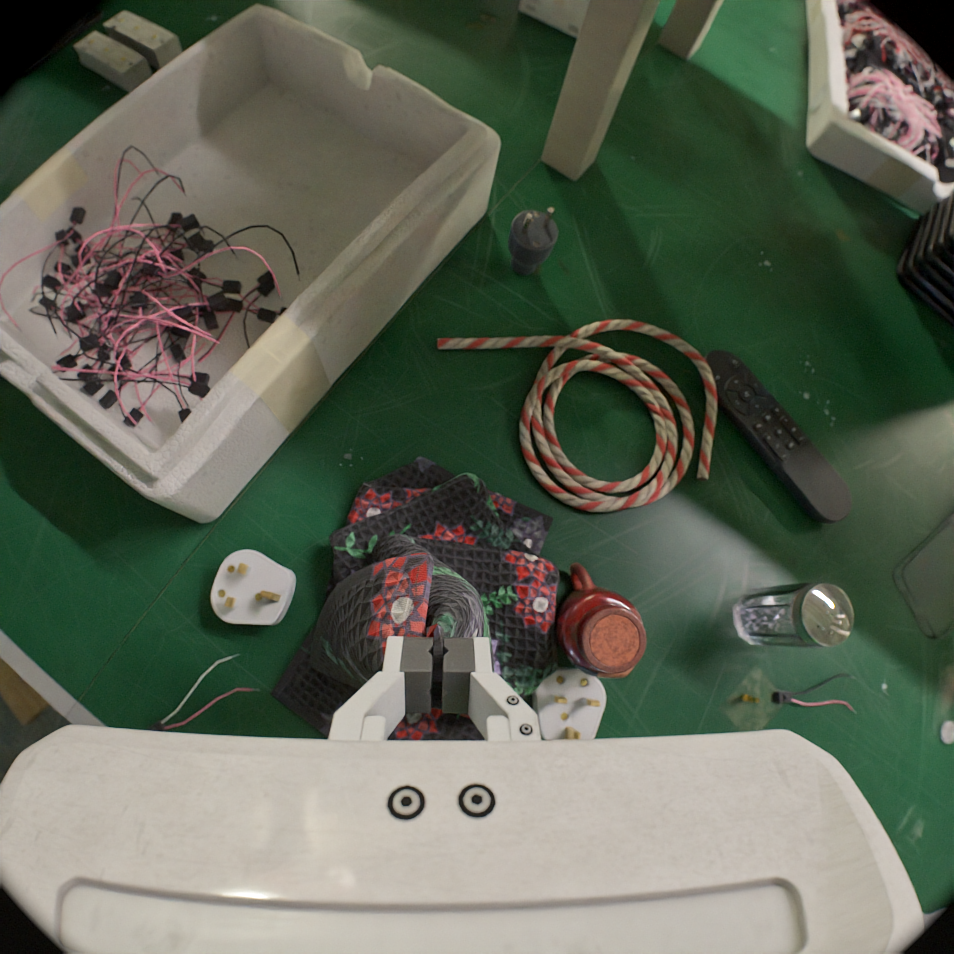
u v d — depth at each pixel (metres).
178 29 0.479
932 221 0.511
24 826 0.093
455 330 0.436
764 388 0.447
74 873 0.088
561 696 0.350
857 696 0.410
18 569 0.349
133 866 0.092
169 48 0.450
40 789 0.102
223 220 0.408
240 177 0.419
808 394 0.469
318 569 0.378
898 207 0.552
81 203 0.368
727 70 0.564
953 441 0.484
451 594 0.217
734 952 0.087
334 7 0.509
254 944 0.085
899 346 0.500
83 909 0.084
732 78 0.561
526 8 0.535
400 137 0.425
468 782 0.116
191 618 0.359
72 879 0.087
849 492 0.436
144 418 0.364
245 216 0.411
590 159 0.484
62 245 0.353
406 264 0.387
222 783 0.110
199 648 0.355
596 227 0.479
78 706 0.334
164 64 0.459
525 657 0.351
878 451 0.467
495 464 0.414
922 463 0.472
